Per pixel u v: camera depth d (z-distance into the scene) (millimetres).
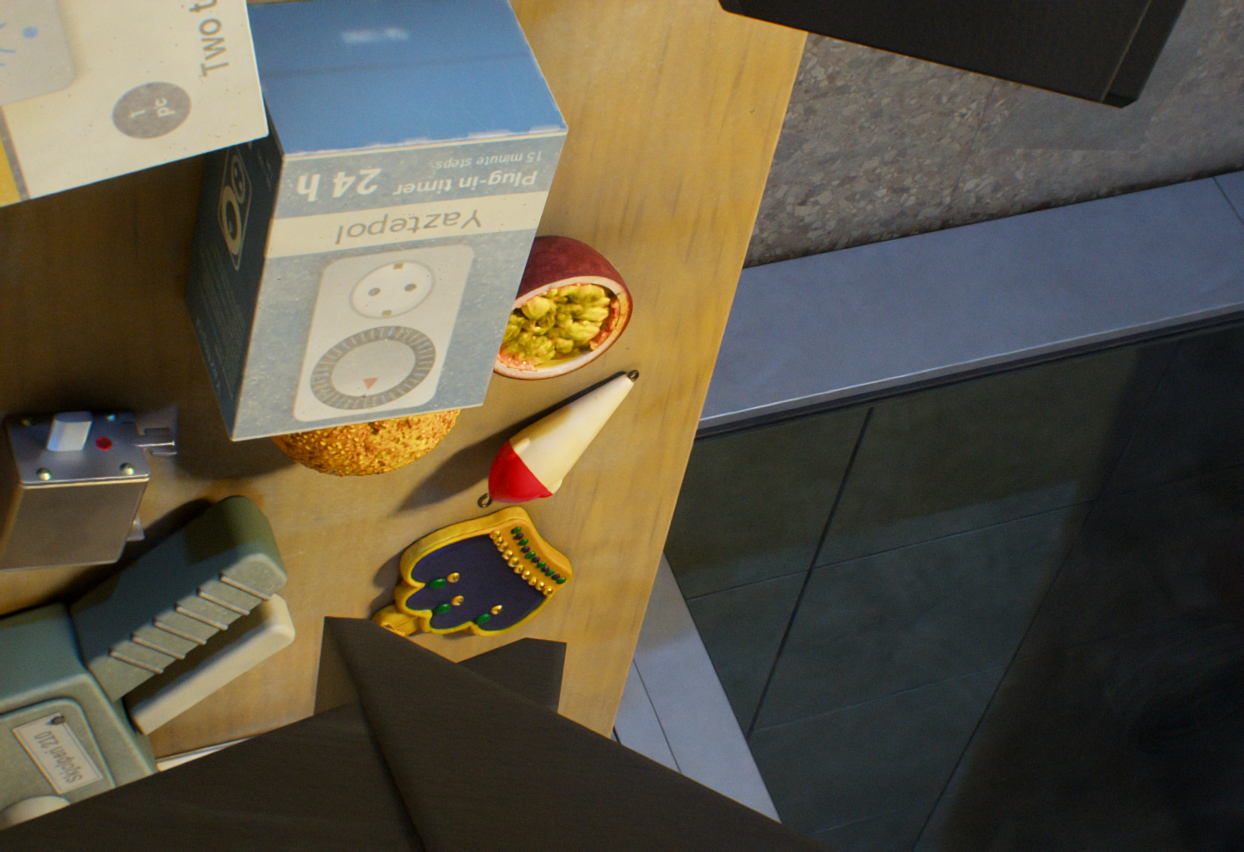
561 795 61
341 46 672
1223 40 2259
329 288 694
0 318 744
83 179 627
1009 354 2247
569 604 1027
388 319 717
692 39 756
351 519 910
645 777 64
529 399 888
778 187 2189
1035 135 2272
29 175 619
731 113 794
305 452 810
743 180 827
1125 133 2325
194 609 851
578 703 1107
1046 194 2362
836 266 2278
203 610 854
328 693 80
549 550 973
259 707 1001
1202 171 2433
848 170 2208
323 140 647
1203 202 2407
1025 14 221
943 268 2297
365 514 911
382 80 668
